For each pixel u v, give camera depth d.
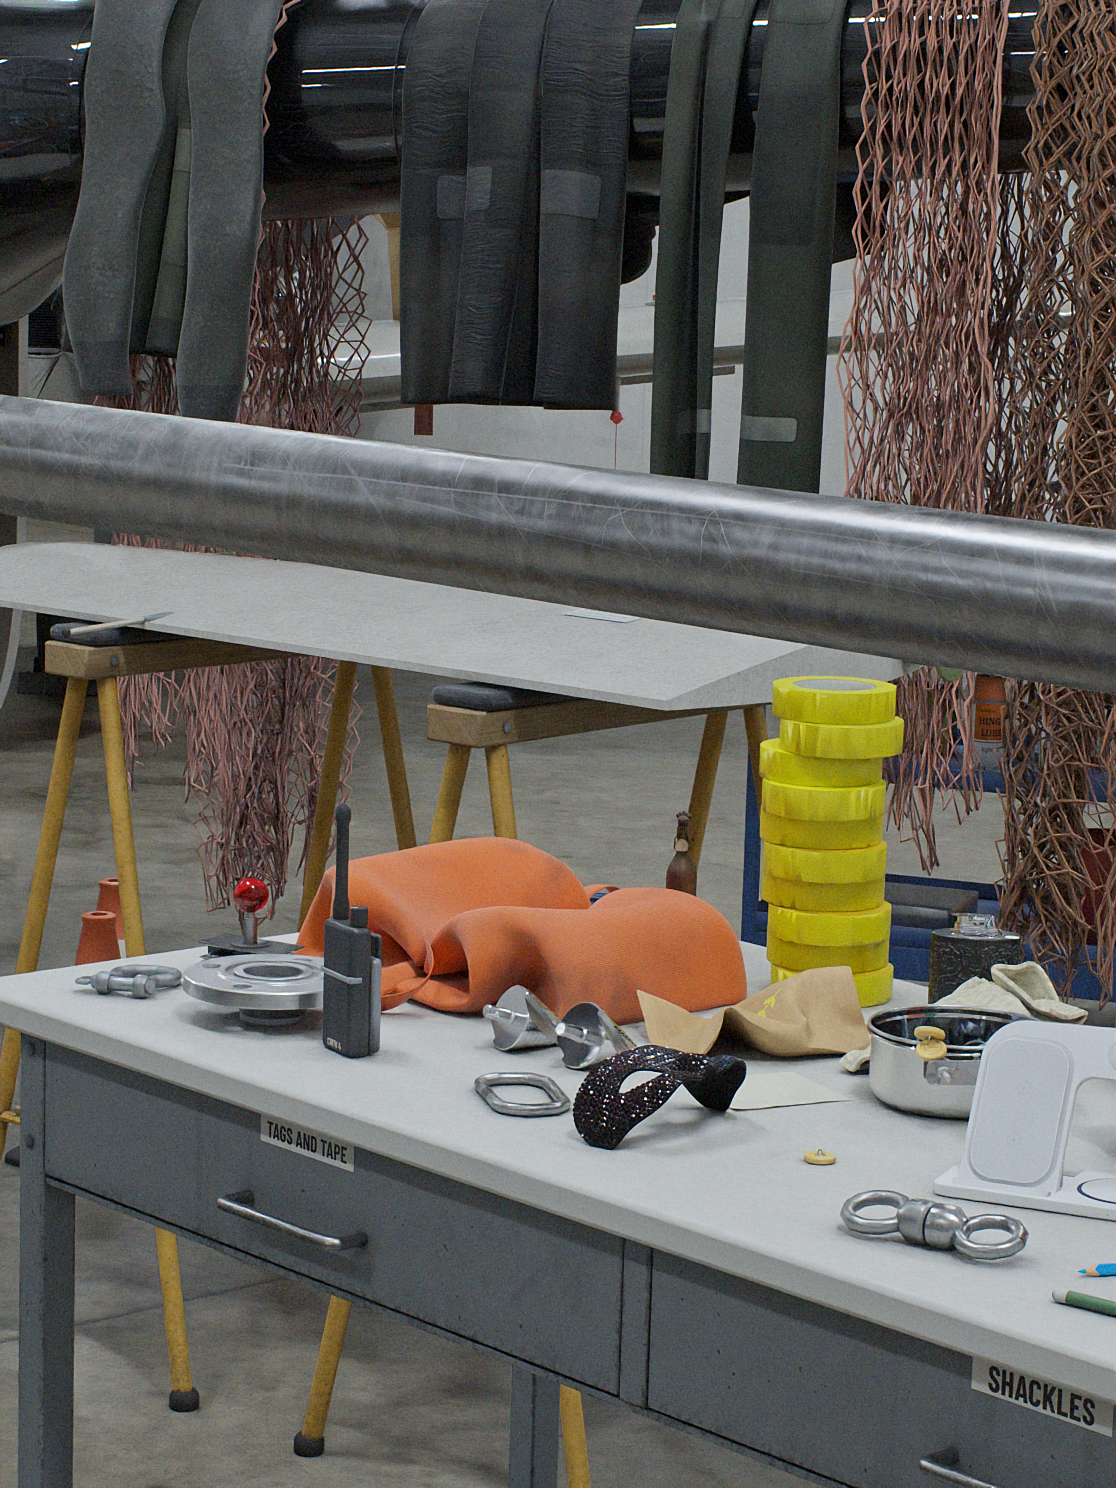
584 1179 2.949
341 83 5.950
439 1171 3.059
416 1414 5.137
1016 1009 3.361
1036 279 5.574
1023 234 5.568
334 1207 3.232
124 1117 3.456
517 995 3.358
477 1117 3.127
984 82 5.574
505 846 3.739
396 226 11.383
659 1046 3.130
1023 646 0.727
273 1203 3.297
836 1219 2.859
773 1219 2.854
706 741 5.101
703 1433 2.914
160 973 3.596
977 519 0.747
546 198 5.811
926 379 5.630
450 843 3.738
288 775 6.578
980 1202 2.917
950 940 3.508
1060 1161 2.920
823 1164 3.013
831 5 5.676
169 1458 4.938
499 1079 3.232
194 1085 3.302
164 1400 5.164
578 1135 3.079
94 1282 5.684
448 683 12.084
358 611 5.031
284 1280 5.722
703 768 5.111
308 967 3.467
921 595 0.743
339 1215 3.228
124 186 5.956
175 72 6.010
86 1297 5.610
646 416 15.857
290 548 0.900
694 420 5.829
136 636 5.148
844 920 3.550
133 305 6.005
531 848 3.743
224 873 6.663
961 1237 2.762
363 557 0.879
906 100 5.651
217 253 5.889
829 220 5.689
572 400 5.823
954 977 3.511
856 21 5.677
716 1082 3.158
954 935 3.513
